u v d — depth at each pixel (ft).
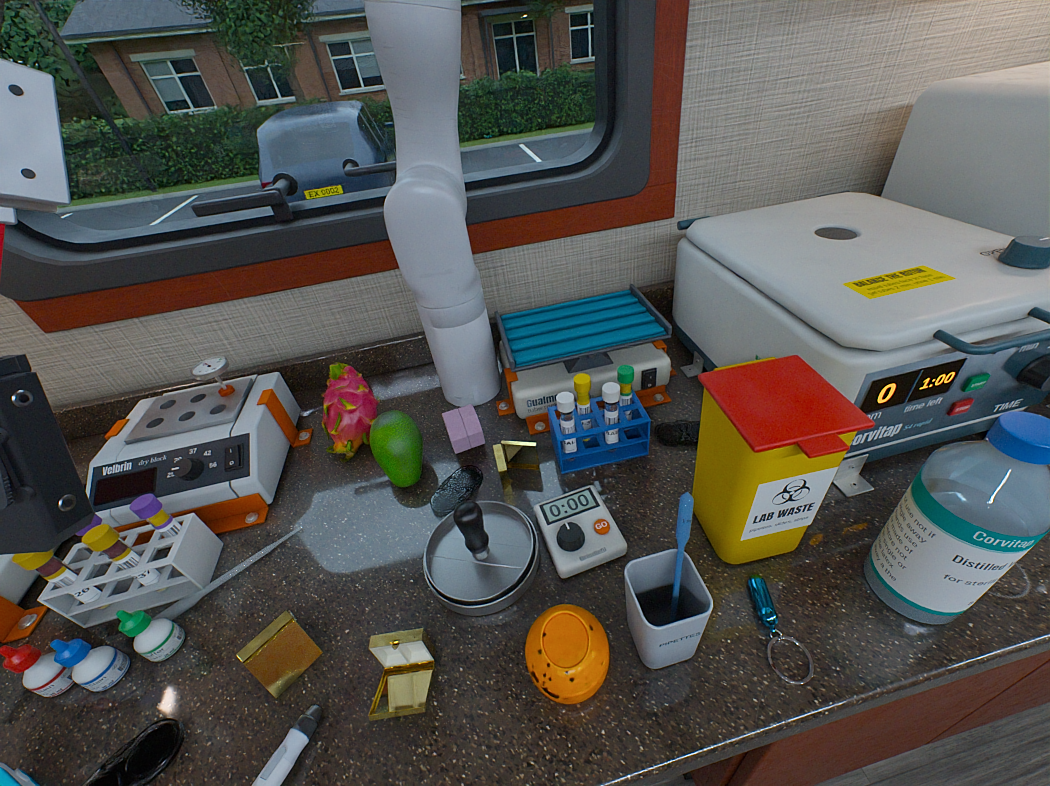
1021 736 3.260
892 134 2.485
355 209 2.160
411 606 1.460
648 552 1.530
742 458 1.164
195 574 1.539
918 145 2.197
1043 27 2.340
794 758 2.118
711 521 1.466
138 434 1.838
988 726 3.317
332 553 1.646
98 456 1.783
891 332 1.303
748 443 1.099
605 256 2.510
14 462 0.994
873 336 1.317
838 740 2.104
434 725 1.198
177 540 1.516
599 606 1.403
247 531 1.762
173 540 1.517
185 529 1.549
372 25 1.393
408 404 2.297
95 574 1.571
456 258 1.778
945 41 2.261
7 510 1.028
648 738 1.132
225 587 1.579
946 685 1.903
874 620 1.296
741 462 1.174
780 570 1.436
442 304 1.880
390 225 1.683
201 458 1.778
